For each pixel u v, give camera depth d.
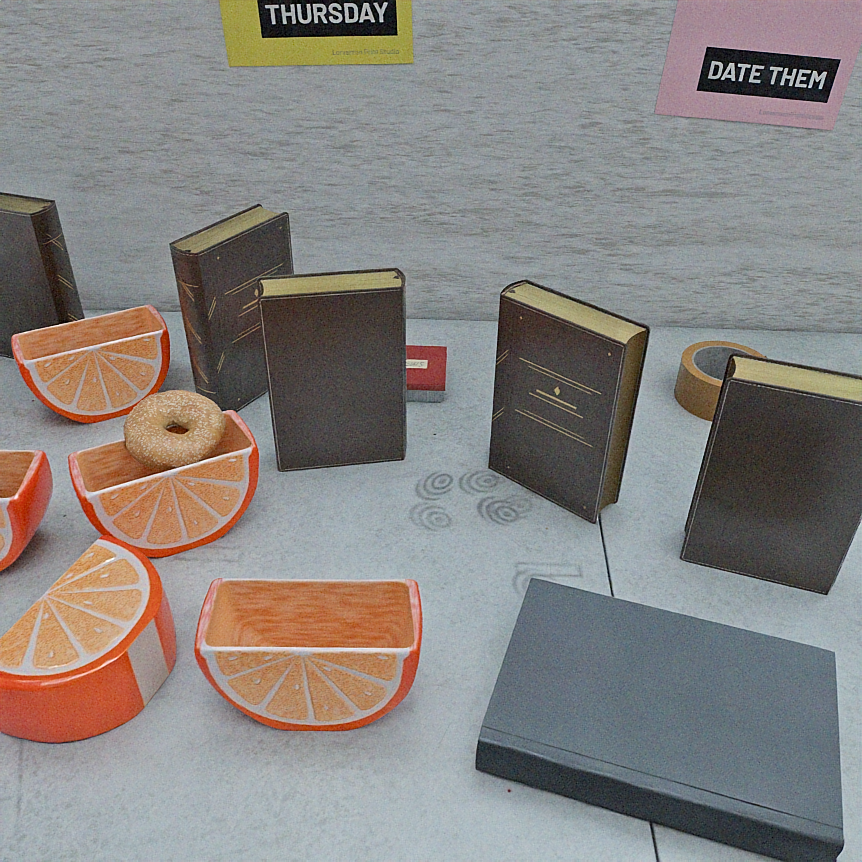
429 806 0.588
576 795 0.584
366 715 0.623
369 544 0.795
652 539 0.806
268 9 0.918
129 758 0.613
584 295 1.113
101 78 0.968
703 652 0.647
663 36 0.921
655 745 0.582
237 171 1.029
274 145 1.009
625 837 0.571
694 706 0.608
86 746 0.620
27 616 0.629
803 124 0.970
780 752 0.579
